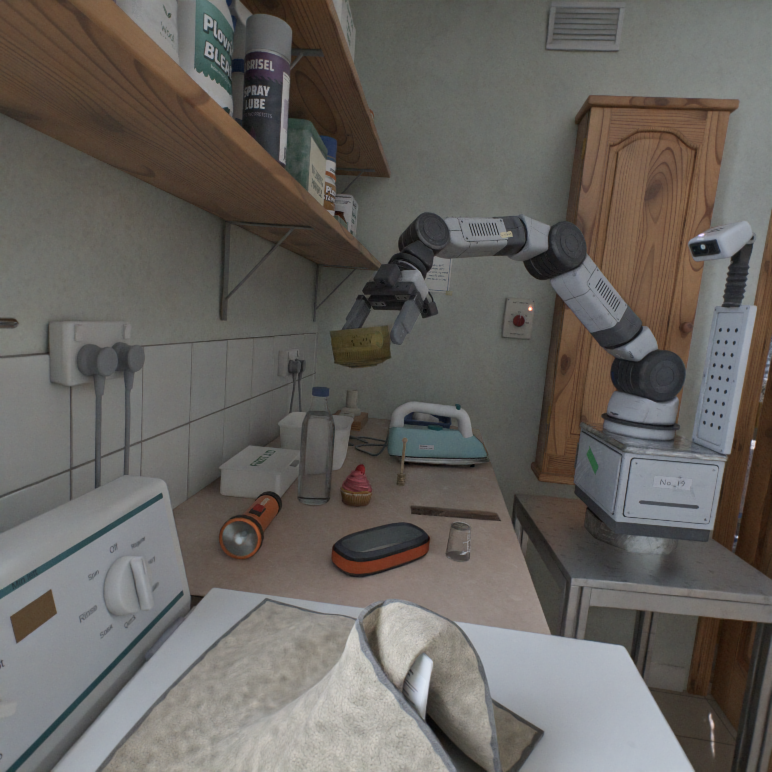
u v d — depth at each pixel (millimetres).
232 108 695
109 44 340
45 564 420
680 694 1853
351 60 1000
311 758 325
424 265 860
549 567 1083
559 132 1690
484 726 351
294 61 958
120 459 743
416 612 358
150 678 459
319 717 331
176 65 402
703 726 1710
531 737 424
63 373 589
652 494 1033
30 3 301
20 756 376
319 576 718
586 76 1660
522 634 571
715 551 1133
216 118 474
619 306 1081
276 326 1398
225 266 1017
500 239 949
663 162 1533
